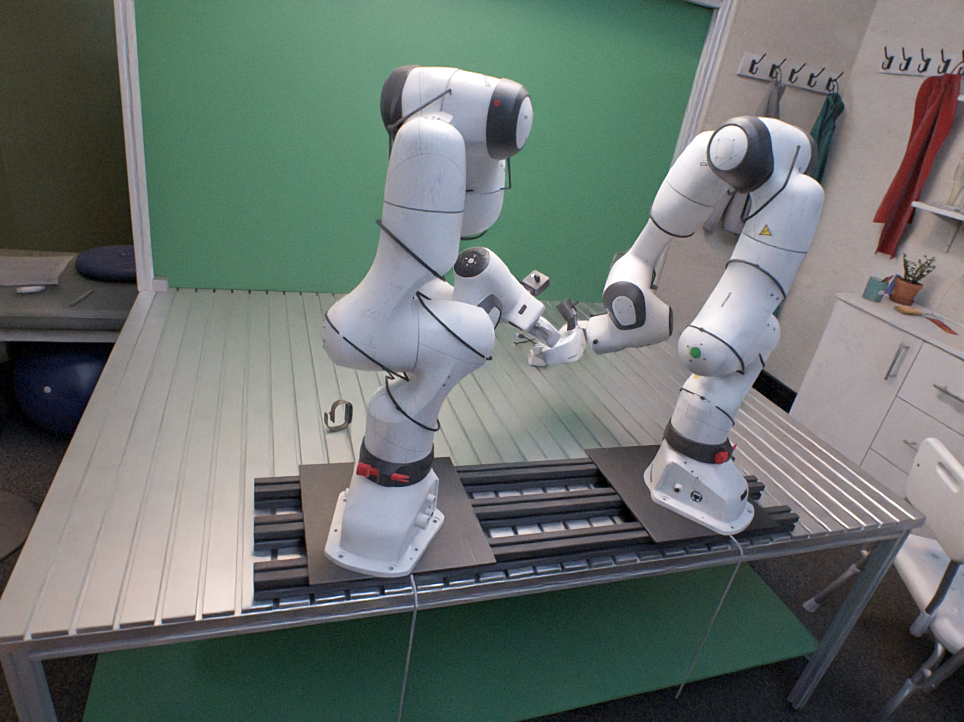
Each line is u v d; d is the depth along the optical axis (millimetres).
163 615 848
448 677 1387
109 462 1115
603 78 1991
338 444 1282
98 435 1180
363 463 941
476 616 1556
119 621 829
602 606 1653
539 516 1150
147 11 1542
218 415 1327
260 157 1787
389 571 919
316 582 887
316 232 1939
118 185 2969
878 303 2626
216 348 1573
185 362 1484
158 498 1053
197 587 901
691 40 2021
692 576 1813
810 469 1498
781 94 2924
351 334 833
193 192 1774
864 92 3022
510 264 2204
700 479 1157
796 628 1687
